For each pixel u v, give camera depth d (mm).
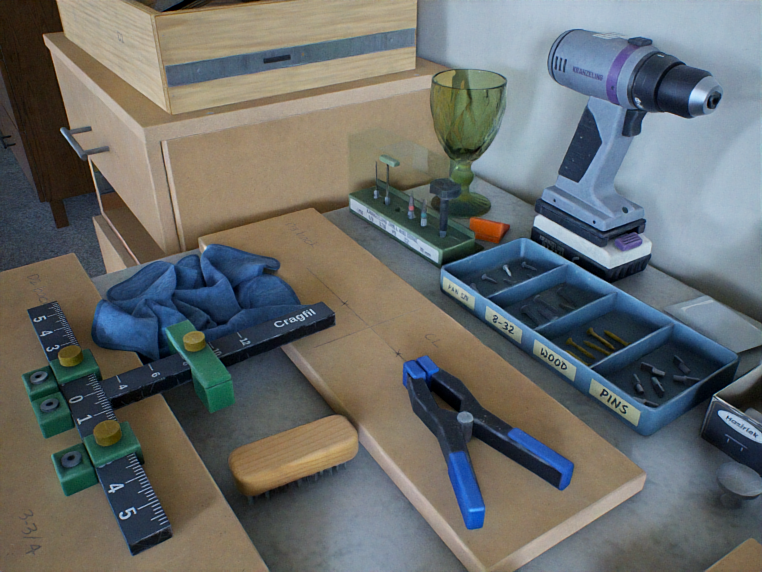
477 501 442
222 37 779
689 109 602
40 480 459
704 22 666
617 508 487
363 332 634
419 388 536
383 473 514
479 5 920
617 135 682
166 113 793
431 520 468
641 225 738
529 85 887
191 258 741
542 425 531
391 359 600
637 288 734
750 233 692
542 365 623
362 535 468
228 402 535
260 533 469
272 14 801
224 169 828
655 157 759
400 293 691
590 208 728
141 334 586
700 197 727
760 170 663
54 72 2199
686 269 769
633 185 796
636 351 614
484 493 474
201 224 845
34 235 2400
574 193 749
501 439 496
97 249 2315
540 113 885
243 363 625
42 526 428
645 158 771
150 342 589
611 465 496
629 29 738
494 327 664
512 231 845
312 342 621
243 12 780
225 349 558
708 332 647
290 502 491
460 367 591
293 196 902
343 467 519
